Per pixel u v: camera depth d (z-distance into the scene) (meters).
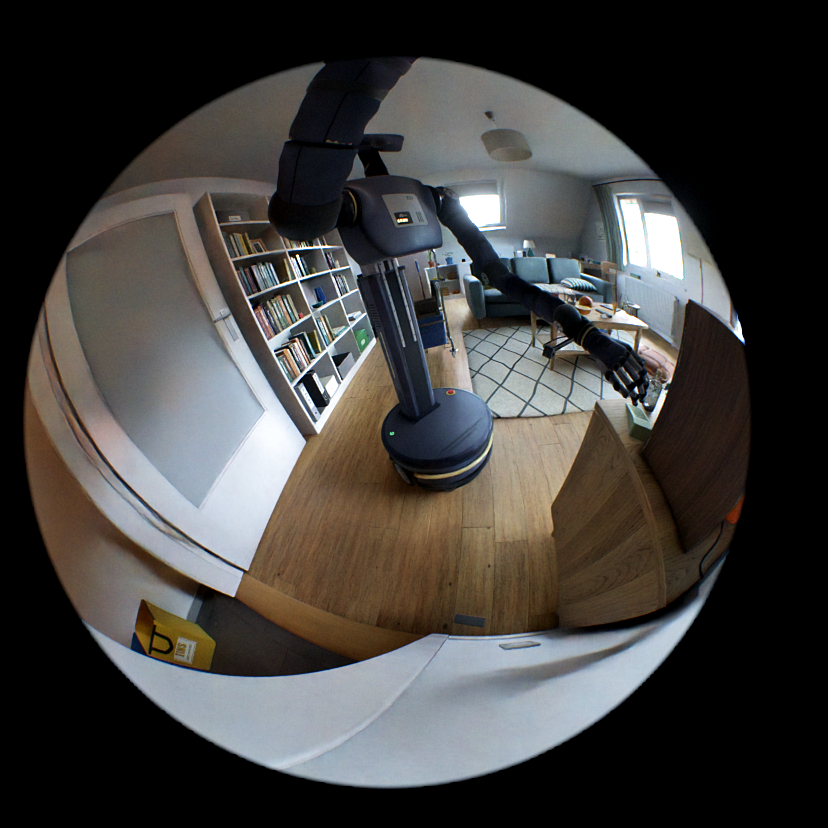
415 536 0.875
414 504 1.000
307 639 0.580
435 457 0.846
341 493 1.170
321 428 1.707
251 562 0.924
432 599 0.646
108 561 0.262
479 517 0.849
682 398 0.108
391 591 0.711
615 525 0.245
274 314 1.266
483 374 1.627
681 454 0.113
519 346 1.821
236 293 0.985
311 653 0.528
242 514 0.955
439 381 1.739
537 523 0.727
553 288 1.835
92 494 0.238
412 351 0.872
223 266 0.864
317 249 1.716
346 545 0.921
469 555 0.739
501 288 0.522
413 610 0.630
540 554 0.628
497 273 0.523
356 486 1.181
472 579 0.661
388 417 1.127
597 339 0.293
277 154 0.739
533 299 0.421
